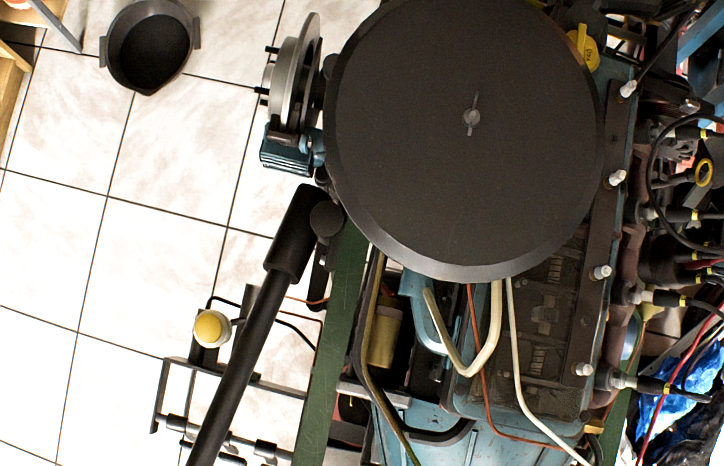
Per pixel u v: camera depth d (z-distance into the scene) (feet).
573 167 2.197
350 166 2.195
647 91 3.427
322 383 3.929
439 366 3.184
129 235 7.141
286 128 3.944
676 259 3.136
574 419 2.849
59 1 6.673
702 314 6.849
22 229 7.139
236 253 7.131
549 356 2.868
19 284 7.075
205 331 3.890
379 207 2.181
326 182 4.490
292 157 4.001
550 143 2.202
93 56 7.354
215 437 3.617
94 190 7.189
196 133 7.258
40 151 7.231
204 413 6.957
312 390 3.925
